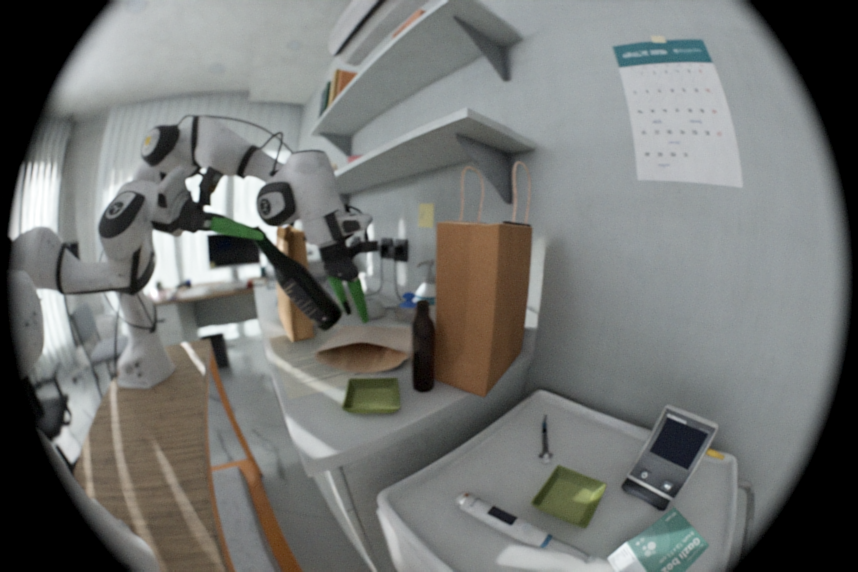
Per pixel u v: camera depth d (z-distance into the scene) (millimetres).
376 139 1015
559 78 405
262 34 932
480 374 398
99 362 659
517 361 517
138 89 850
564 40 361
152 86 956
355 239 1231
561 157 451
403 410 366
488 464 324
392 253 914
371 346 585
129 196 211
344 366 479
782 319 126
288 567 376
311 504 784
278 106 2101
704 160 228
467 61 570
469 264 395
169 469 203
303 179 395
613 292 406
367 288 1157
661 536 94
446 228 398
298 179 396
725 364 222
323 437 291
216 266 1795
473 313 399
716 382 233
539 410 445
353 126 1078
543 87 440
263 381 1703
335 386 416
